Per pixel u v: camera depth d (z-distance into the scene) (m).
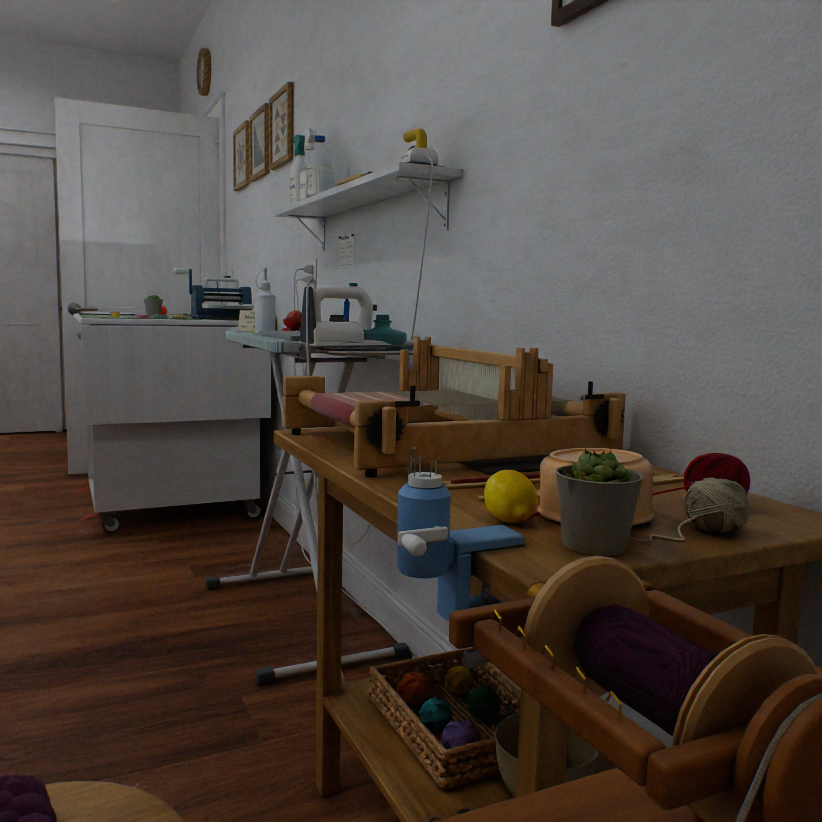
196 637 2.247
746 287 1.091
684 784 0.242
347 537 2.654
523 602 0.371
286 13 3.098
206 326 3.204
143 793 0.831
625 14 1.298
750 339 1.088
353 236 2.496
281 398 2.443
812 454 1.005
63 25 4.914
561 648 0.352
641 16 1.264
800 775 0.236
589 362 1.418
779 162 1.035
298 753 1.681
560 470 0.823
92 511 3.549
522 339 1.618
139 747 1.689
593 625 0.338
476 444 1.177
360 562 2.542
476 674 1.567
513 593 0.719
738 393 1.111
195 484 3.327
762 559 0.823
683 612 0.367
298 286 3.079
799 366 1.018
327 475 1.206
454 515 0.918
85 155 4.063
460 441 1.164
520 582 0.707
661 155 1.233
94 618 2.364
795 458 1.028
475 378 1.406
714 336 1.147
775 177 1.041
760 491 1.082
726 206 1.119
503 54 1.647
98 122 4.059
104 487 3.168
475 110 1.762
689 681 0.288
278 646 2.202
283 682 1.993
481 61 1.731
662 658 0.303
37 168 5.333
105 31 5.006
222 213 4.293
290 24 3.053
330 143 2.672
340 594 1.489
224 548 3.063
